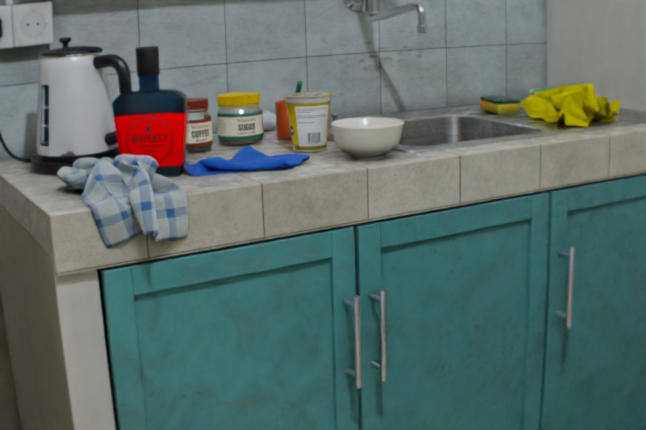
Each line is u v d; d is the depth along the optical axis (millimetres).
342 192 1670
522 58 2579
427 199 1766
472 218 1824
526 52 2582
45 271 1509
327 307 1708
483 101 2390
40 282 1562
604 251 2047
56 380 1579
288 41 2215
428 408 1877
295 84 2247
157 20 2045
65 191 1587
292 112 1843
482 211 1834
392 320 1787
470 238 1842
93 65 1738
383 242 1730
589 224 2005
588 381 2110
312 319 1697
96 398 1527
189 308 1571
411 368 1834
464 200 1811
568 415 2099
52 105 1727
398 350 1808
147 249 1509
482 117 2251
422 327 1826
